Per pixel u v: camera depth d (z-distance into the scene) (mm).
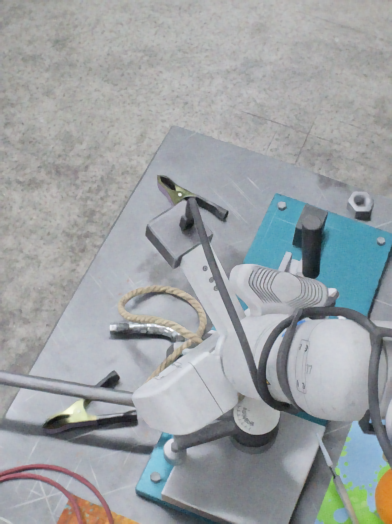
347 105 2404
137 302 1024
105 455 919
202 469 876
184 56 2497
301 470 877
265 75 2460
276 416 857
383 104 2412
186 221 733
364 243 1057
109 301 1024
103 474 908
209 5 2627
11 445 922
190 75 2454
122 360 982
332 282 1026
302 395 602
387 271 1054
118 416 927
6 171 2253
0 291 2054
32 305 2035
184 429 753
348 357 561
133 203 1102
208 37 2544
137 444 927
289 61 2495
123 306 973
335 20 2605
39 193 2214
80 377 969
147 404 768
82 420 924
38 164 2267
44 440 927
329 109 2394
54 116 2360
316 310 620
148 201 1104
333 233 1064
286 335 647
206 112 2376
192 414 750
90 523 876
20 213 2179
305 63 2493
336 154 2304
